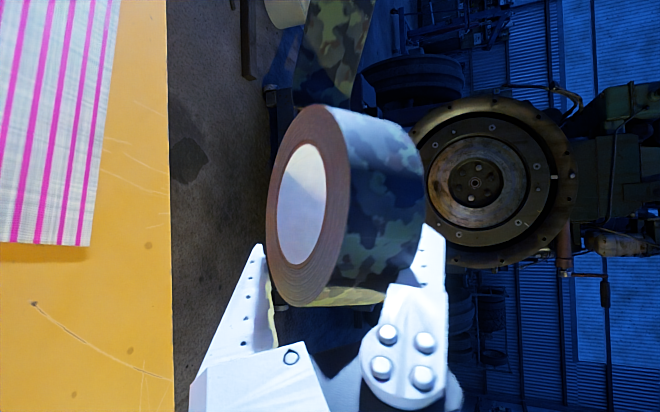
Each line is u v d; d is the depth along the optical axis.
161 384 0.268
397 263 0.126
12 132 0.186
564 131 1.744
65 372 0.207
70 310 0.211
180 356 1.283
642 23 7.139
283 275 0.155
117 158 0.243
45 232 0.199
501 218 1.227
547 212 1.169
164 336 0.273
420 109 1.623
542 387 7.924
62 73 0.210
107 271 0.233
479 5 8.209
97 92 0.230
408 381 0.084
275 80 1.999
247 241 1.690
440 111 1.269
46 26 0.203
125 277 0.245
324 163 0.130
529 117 1.159
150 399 0.259
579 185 1.215
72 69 0.216
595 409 7.500
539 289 7.924
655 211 7.097
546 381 7.890
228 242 1.559
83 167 0.220
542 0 7.753
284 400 0.085
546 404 7.763
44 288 0.198
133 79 0.257
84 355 0.217
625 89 1.169
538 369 7.956
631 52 7.210
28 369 0.190
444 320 0.097
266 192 1.864
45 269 0.199
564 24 7.669
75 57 0.218
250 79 1.736
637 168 1.159
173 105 1.301
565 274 1.181
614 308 7.389
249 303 0.121
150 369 0.260
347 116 0.130
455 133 1.245
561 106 7.696
